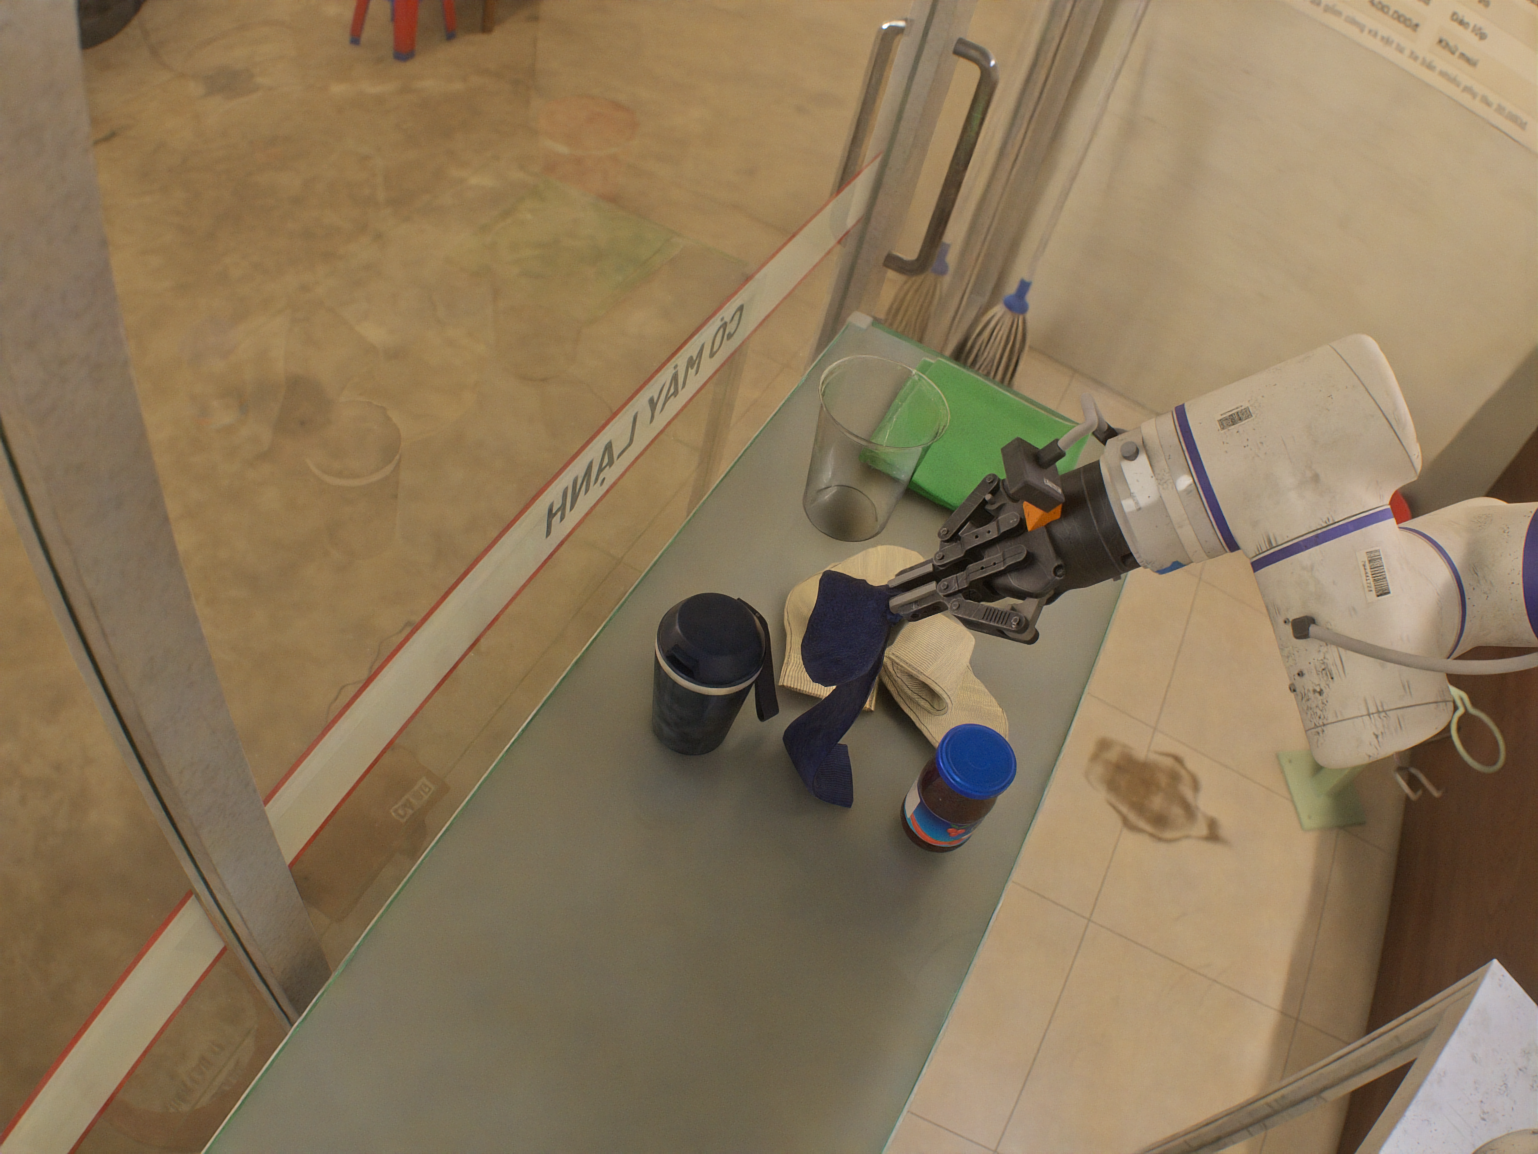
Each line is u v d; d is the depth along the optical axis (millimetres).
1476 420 2579
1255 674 2525
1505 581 633
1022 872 2087
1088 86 2542
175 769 503
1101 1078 1844
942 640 986
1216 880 2151
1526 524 627
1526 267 2254
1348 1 2080
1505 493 2541
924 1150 1713
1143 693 2420
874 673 858
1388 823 2325
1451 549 650
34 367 310
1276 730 2431
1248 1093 1861
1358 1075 1060
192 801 531
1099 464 716
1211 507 660
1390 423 604
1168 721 2385
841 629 803
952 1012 816
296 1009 797
